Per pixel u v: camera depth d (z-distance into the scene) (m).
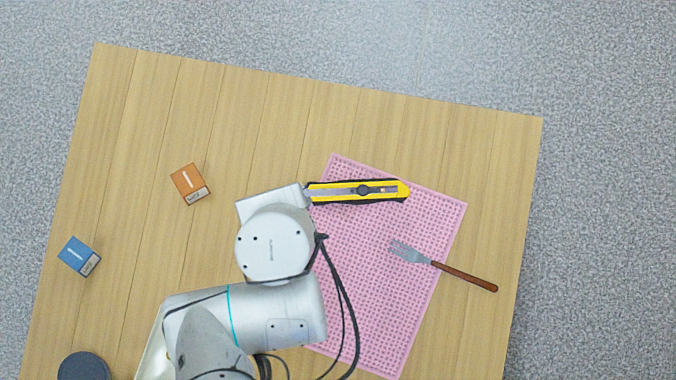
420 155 2.476
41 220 3.302
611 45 3.441
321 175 2.465
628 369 3.183
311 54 3.436
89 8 3.477
